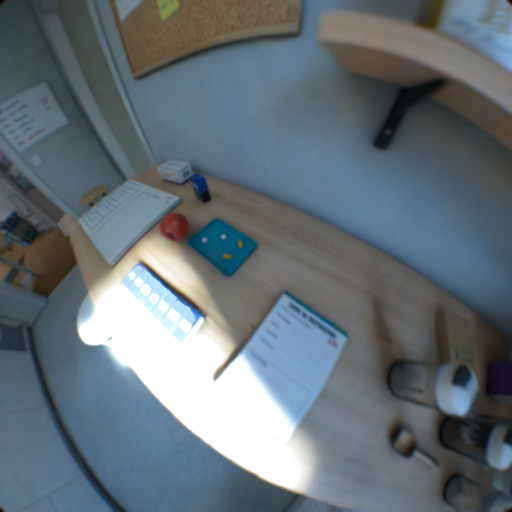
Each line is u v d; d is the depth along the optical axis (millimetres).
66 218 1741
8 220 968
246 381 190
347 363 207
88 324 444
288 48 138
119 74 280
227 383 187
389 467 95
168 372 198
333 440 141
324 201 346
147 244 339
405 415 142
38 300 853
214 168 477
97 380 701
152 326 237
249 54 166
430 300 256
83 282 1136
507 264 117
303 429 155
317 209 377
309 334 228
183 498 339
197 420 161
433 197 182
